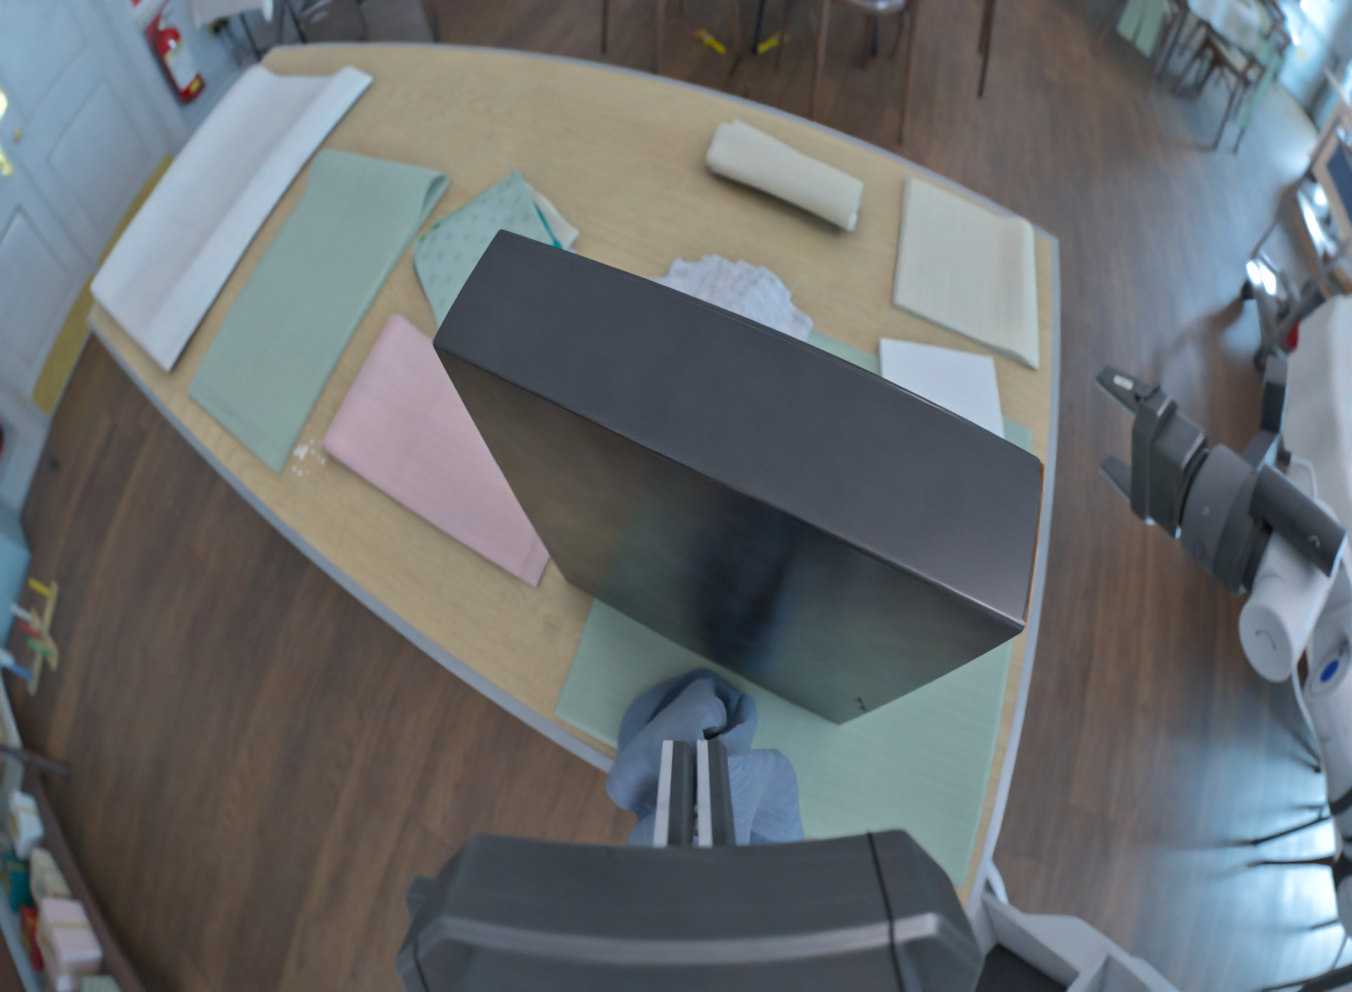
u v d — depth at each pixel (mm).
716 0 2237
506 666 521
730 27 2141
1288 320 1215
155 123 1850
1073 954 318
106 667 1247
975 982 81
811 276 667
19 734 1108
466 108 829
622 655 521
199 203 825
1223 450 322
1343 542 187
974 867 431
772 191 685
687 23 2161
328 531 576
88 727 1163
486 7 2348
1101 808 1052
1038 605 514
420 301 682
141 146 1820
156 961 913
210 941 974
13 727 980
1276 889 814
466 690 1251
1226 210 1827
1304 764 935
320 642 1293
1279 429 300
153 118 1825
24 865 740
